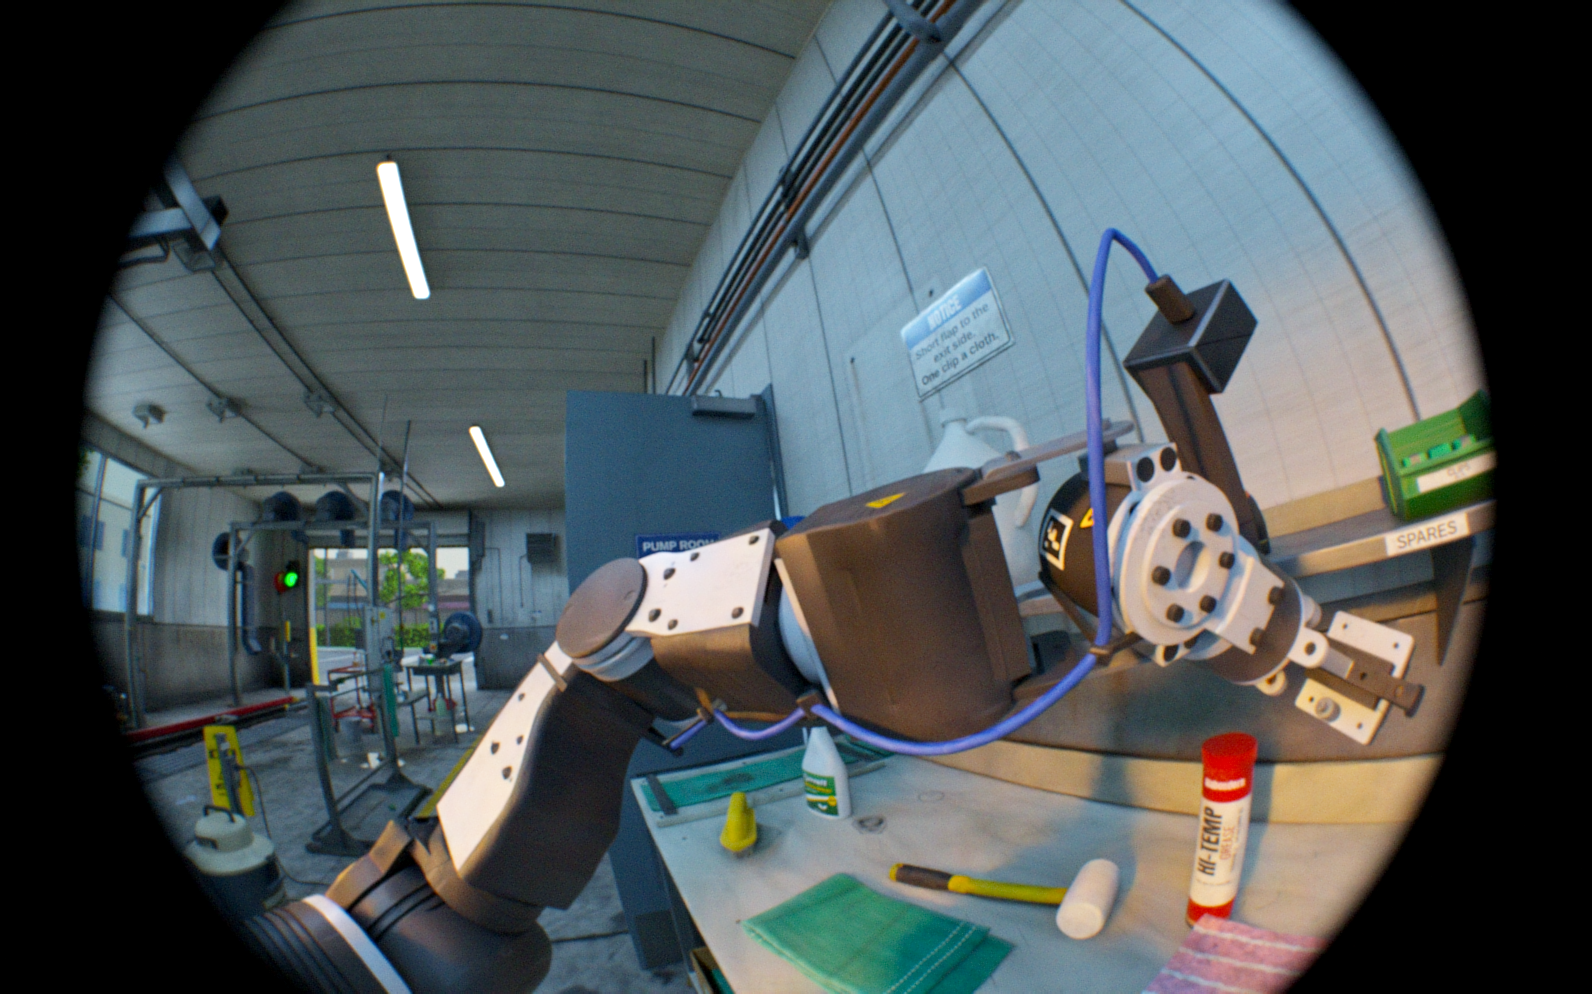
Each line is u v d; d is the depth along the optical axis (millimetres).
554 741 182
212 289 1535
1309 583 359
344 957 70
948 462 635
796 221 1421
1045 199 700
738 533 197
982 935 348
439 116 1392
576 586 1377
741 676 159
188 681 3003
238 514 4925
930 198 978
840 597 157
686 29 1337
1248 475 446
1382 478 267
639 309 3376
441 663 4105
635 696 206
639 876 1185
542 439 5551
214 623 3934
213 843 518
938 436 1020
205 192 944
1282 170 312
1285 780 326
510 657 7929
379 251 2051
